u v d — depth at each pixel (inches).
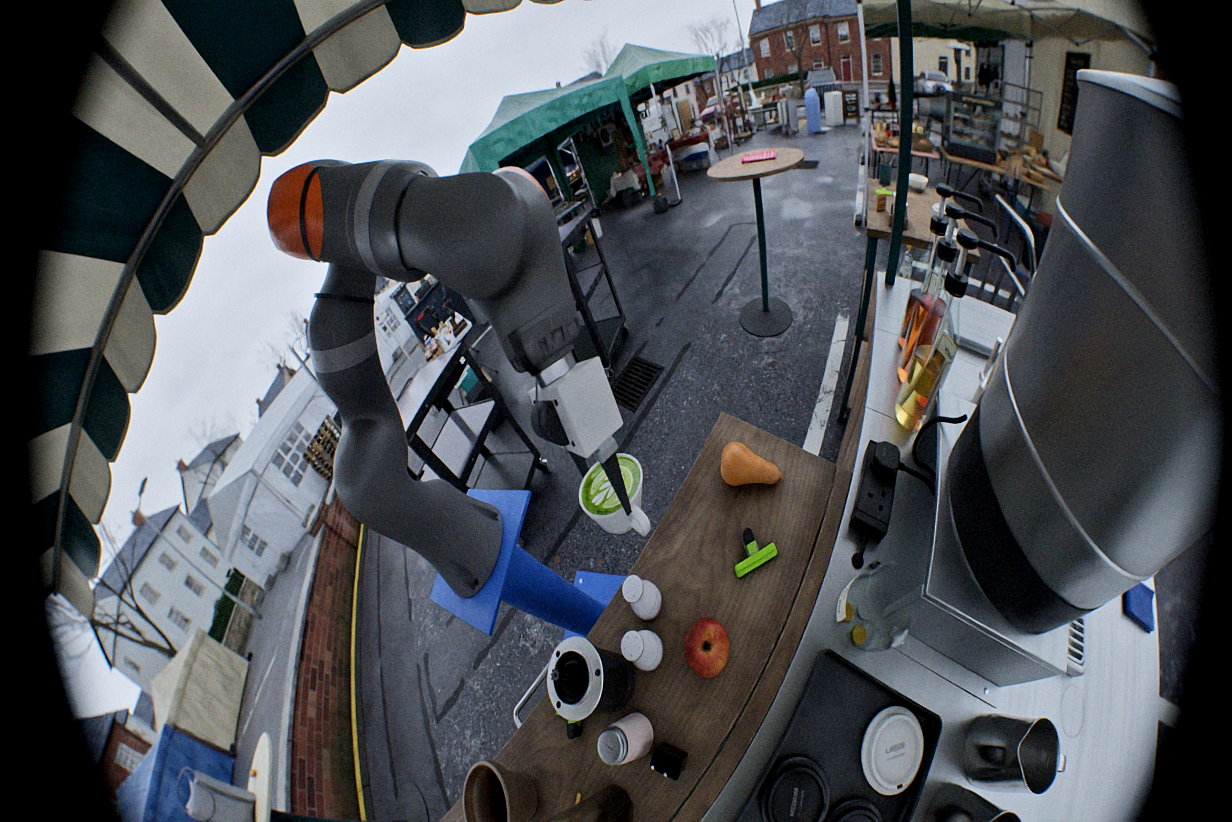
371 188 7.89
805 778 7.21
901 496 12.49
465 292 8.64
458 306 220.77
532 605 30.86
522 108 131.91
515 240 8.35
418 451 42.78
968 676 5.07
